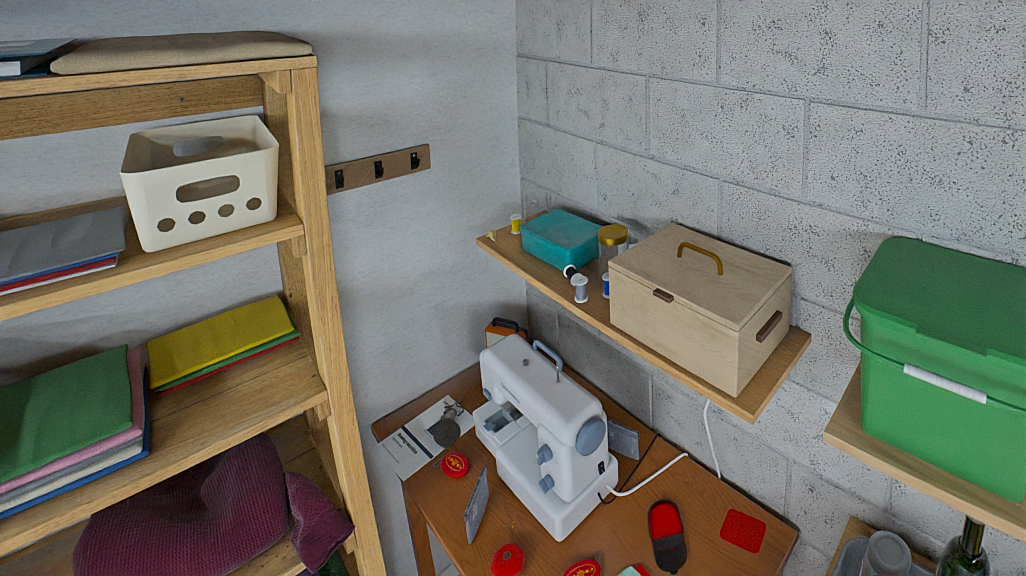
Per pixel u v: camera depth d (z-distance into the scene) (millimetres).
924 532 712
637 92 1102
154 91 754
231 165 632
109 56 504
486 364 1014
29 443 453
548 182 1345
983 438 489
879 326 560
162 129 743
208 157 794
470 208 1308
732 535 841
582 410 879
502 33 1385
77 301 665
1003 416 474
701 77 984
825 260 823
